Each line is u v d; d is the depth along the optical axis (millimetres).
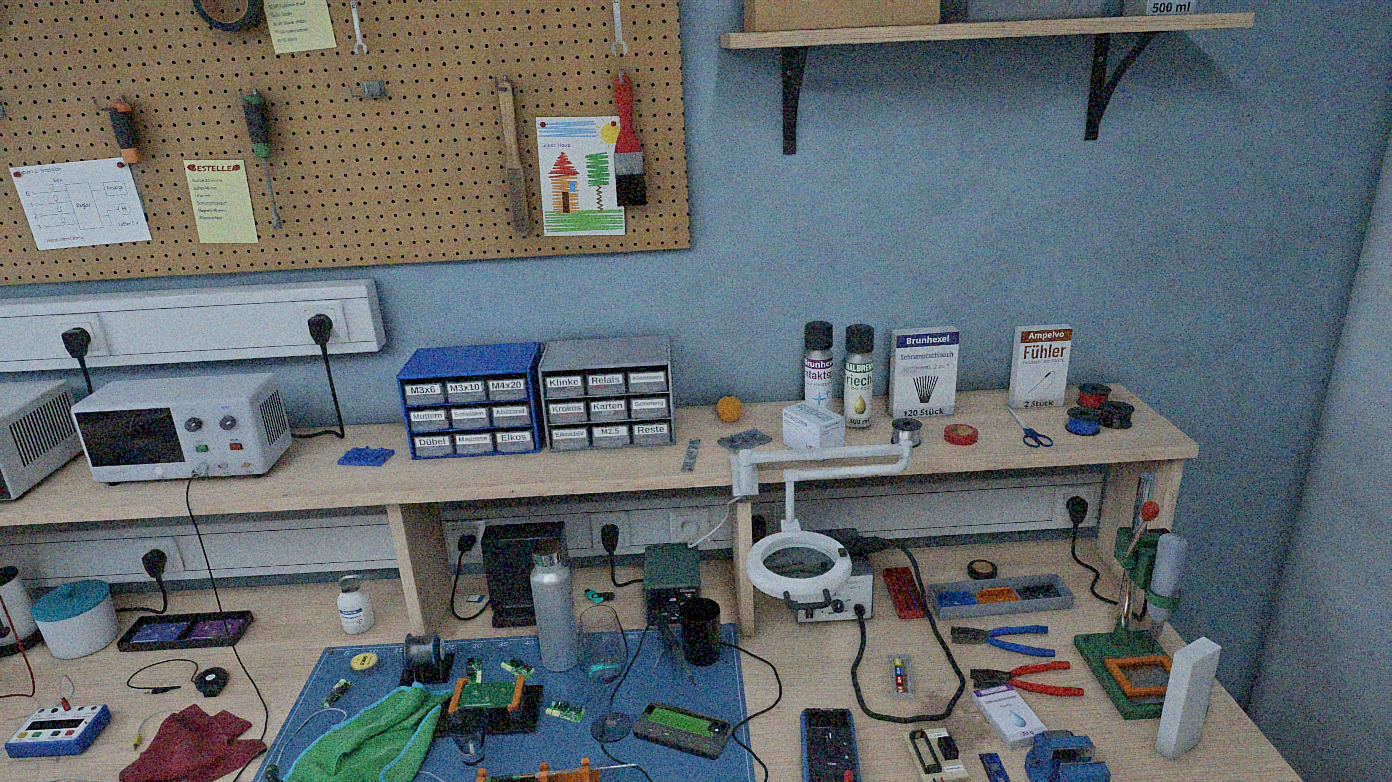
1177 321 1752
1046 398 1688
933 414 1678
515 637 1693
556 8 1468
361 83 1415
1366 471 1730
